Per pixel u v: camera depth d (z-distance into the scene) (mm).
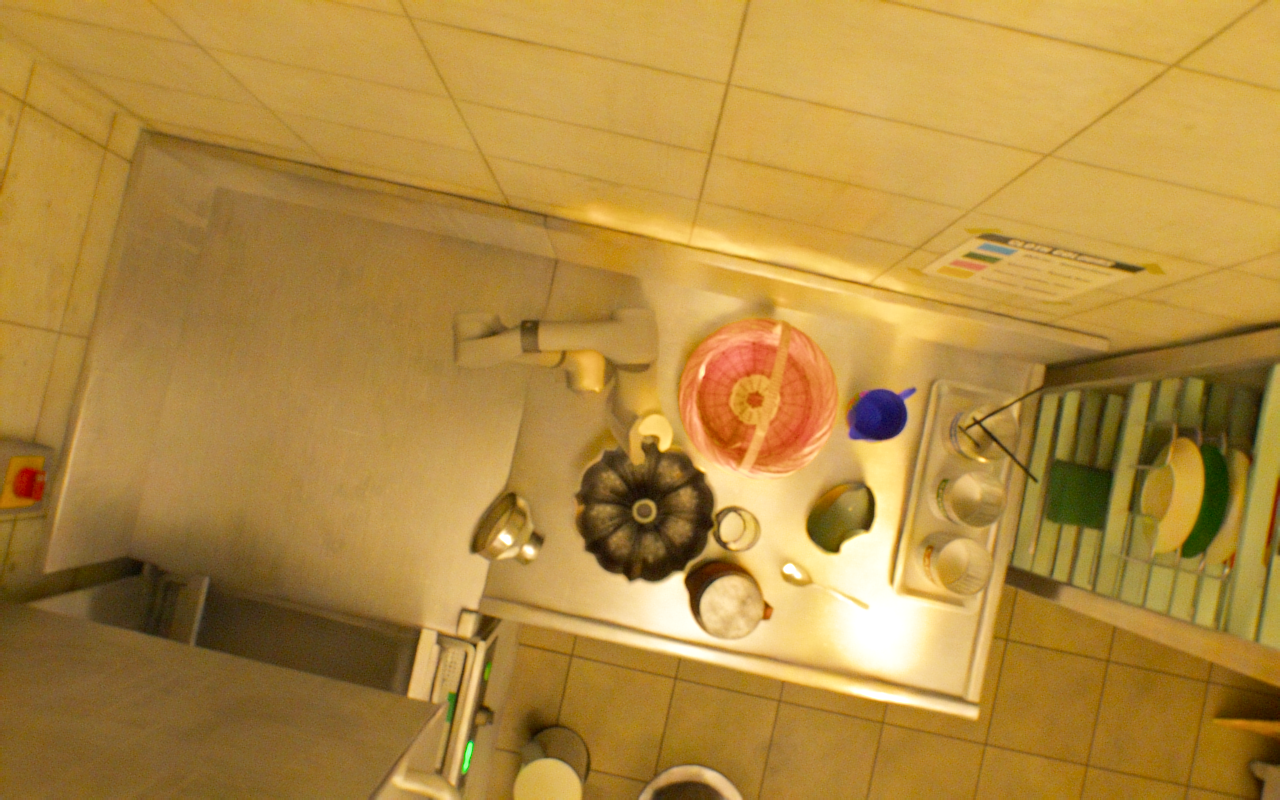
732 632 1545
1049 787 2561
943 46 679
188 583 1752
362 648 1811
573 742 2487
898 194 1031
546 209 1476
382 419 1739
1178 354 1387
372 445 1736
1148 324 1355
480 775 2174
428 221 1661
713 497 1639
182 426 1739
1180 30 587
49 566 1485
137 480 1704
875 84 768
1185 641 1218
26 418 1390
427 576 1723
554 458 1735
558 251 1677
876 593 1721
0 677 1040
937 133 840
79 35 1095
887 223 1149
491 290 1752
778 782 2563
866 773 2564
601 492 1723
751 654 1711
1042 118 760
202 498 1731
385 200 1558
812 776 2564
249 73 1104
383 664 1809
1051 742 2568
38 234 1331
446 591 1721
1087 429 1937
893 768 2565
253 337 1748
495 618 1938
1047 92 713
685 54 792
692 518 1722
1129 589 1562
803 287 1522
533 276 1754
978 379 1742
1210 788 2560
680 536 1721
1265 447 1216
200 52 1064
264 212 1761
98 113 1406
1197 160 771
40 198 1318
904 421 1628
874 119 841
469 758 1824
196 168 1634
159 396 1720
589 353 1600
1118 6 577
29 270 1328
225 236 1758
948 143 857
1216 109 678
